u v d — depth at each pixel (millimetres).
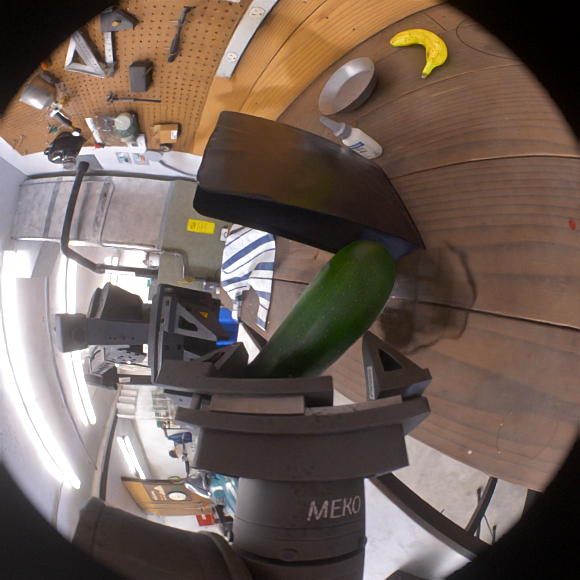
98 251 2477
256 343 665
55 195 662
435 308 158
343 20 135
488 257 112
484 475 336
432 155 152
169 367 93
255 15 132
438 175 150
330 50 242
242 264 551
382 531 137
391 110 187
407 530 106
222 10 110
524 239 78
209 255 1257
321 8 109
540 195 53
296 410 70
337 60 273
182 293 203
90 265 909
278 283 444
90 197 827
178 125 577
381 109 202
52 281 1204
